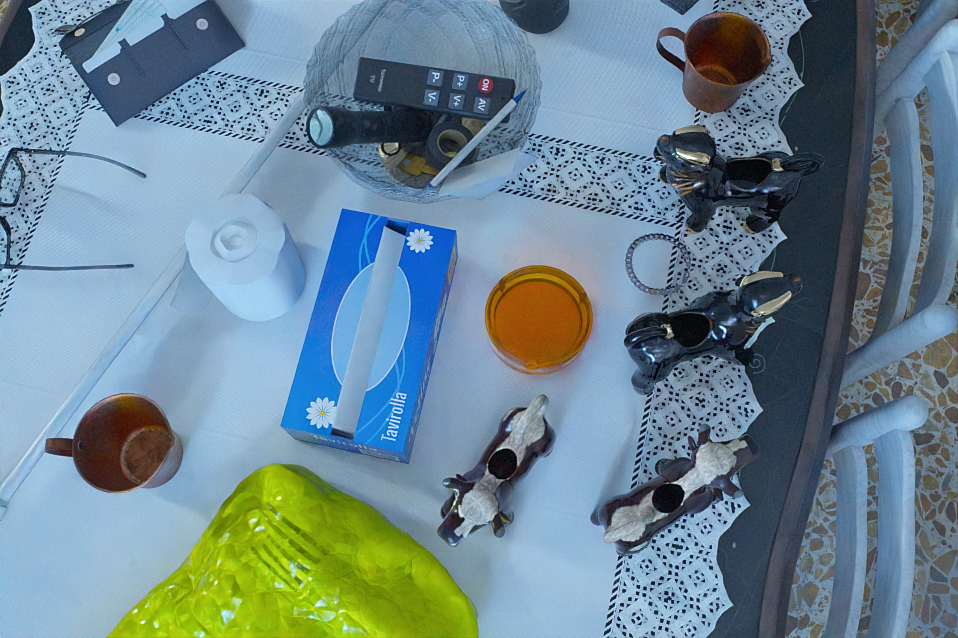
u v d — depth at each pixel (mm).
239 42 1052
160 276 950
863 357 1070
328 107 844
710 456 786
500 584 869
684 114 1026
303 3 1076
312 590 793
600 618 859
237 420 920
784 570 890
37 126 1026
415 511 891
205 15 1038
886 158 1897
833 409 946
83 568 875
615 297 959
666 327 846
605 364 936
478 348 942
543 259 973
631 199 994
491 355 940
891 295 1107
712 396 924
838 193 996
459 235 982
